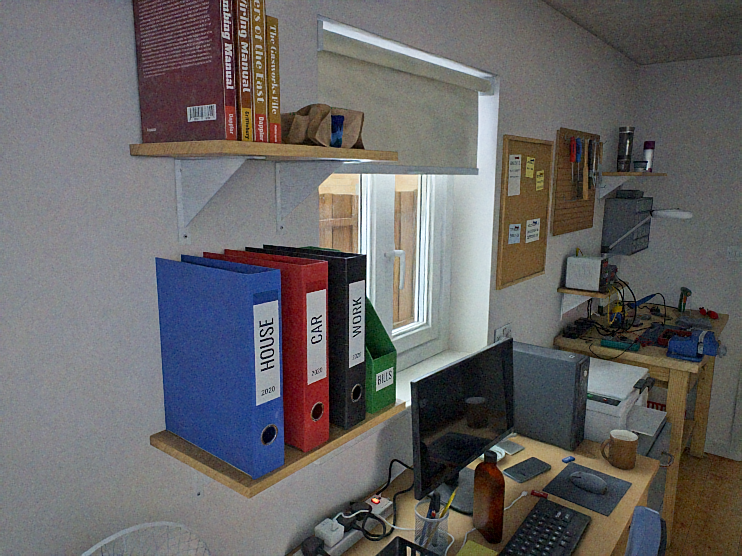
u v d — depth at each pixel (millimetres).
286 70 1123
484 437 1563
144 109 866
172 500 1028
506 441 1832
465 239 2037
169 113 827
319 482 1363
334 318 972
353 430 998
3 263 764
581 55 2467
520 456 1749
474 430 1518
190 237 985
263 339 812
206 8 743
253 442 823
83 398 874
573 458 1726
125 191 887
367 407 1069
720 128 3055
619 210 2989
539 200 2256
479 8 1707
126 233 897
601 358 2473
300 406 905
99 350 884
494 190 1941
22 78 757
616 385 1967
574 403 1752
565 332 2627
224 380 848
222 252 1050
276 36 806
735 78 2985
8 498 806
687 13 2222
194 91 783
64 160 810
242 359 810
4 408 787
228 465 872
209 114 770
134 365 935
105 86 844
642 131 3290
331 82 1309
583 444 1833
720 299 3165
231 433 855
